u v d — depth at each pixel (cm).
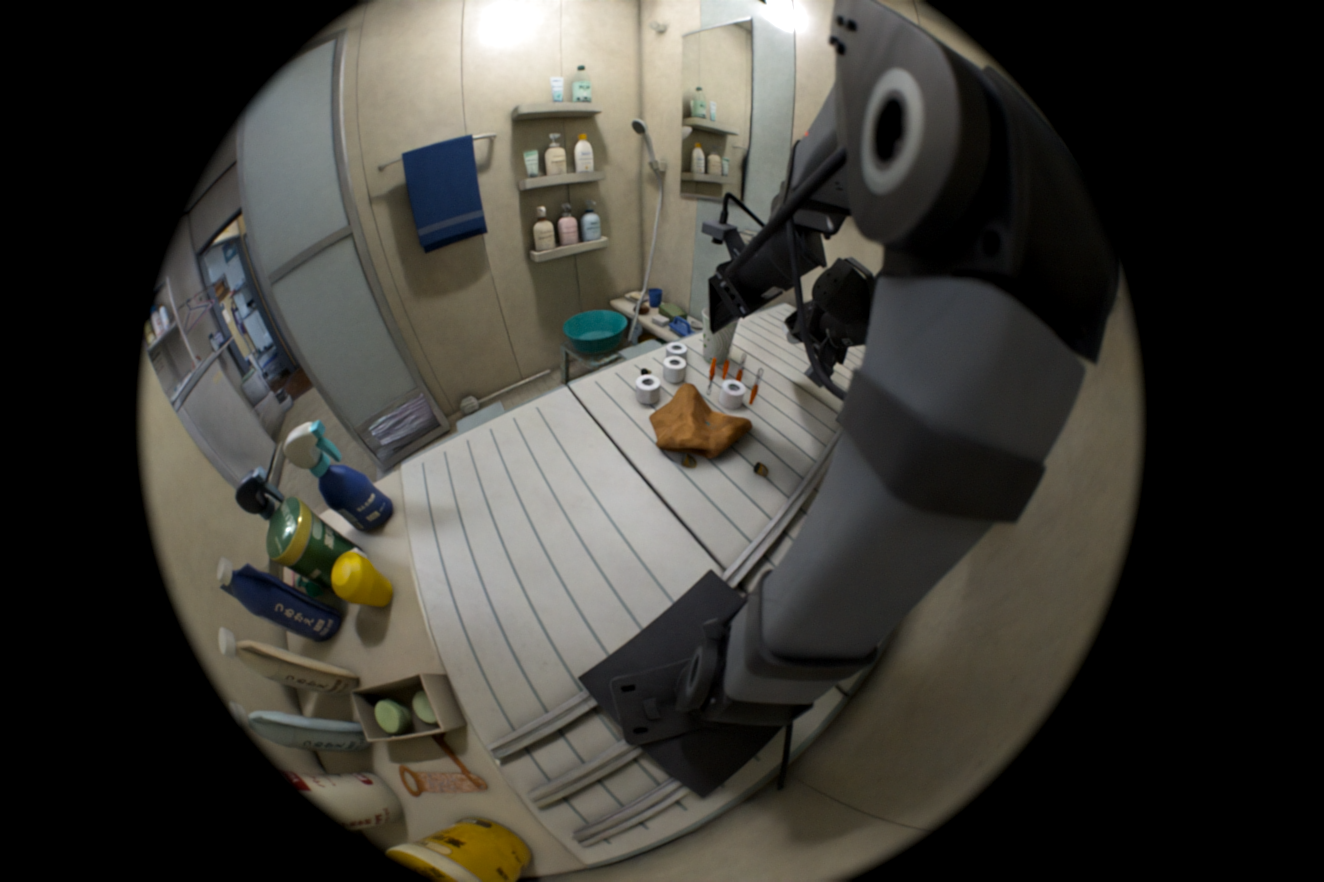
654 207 119.1
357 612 24.9
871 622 7.5
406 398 101.1
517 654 25.1
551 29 42.3
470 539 34.9
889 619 7.2
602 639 27.1
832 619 7.8
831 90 6.6
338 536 27.1
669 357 58.0
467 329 114.4
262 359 170.2
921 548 5.6
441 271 92.5
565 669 24.4
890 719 11.3
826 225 23.3
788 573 9.7
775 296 35.9
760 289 32.2
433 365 113.0
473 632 26.2
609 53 60.8
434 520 36.4
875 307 6.9
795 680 8.9
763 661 8.9
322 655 17.5
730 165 77.6
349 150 38.2
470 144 63.1
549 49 50.2
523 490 40.9
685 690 14.8
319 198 37.6
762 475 41.7
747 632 11.2
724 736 17.2
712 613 26.9
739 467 43.6
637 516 38.3
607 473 43.2
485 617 27.7
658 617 26.9
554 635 27.1
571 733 19.1
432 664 23.0
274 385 176.9
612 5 39.0
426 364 110.5
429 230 75.3
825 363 39.1
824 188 15.3
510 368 140.1
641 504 39.5
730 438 43.6
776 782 13.2
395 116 41.1
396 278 81.8
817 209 18.8
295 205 31.4
